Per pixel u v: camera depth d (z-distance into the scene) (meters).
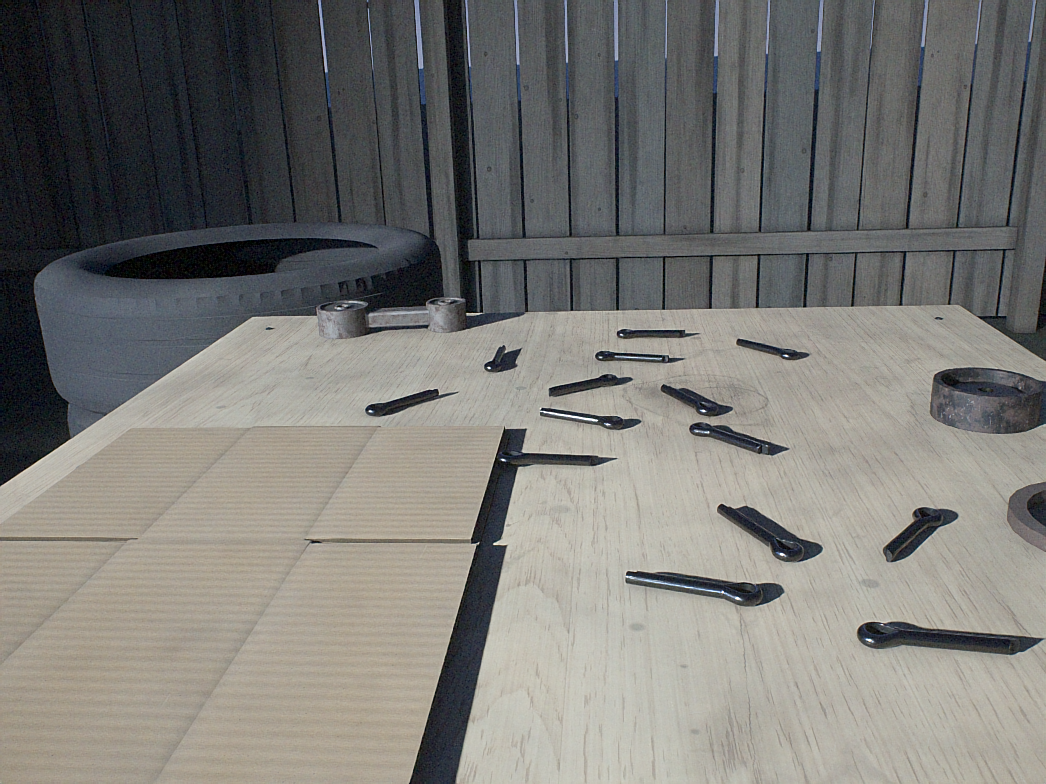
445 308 0.949
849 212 3.984
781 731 0.360
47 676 0.400
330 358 0.883
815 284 4.089
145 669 0.402
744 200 4.006
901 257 4.023
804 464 0.604
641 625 0.434
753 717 0.369
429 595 0.452
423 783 0.341
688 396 0.716
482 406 0.736
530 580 0.477
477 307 4.248
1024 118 3.808
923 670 0.394
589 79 3.906
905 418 0.676
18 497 0.600
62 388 1.390
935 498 0.549
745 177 3.977
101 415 1.389
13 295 4.417
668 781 0.337
